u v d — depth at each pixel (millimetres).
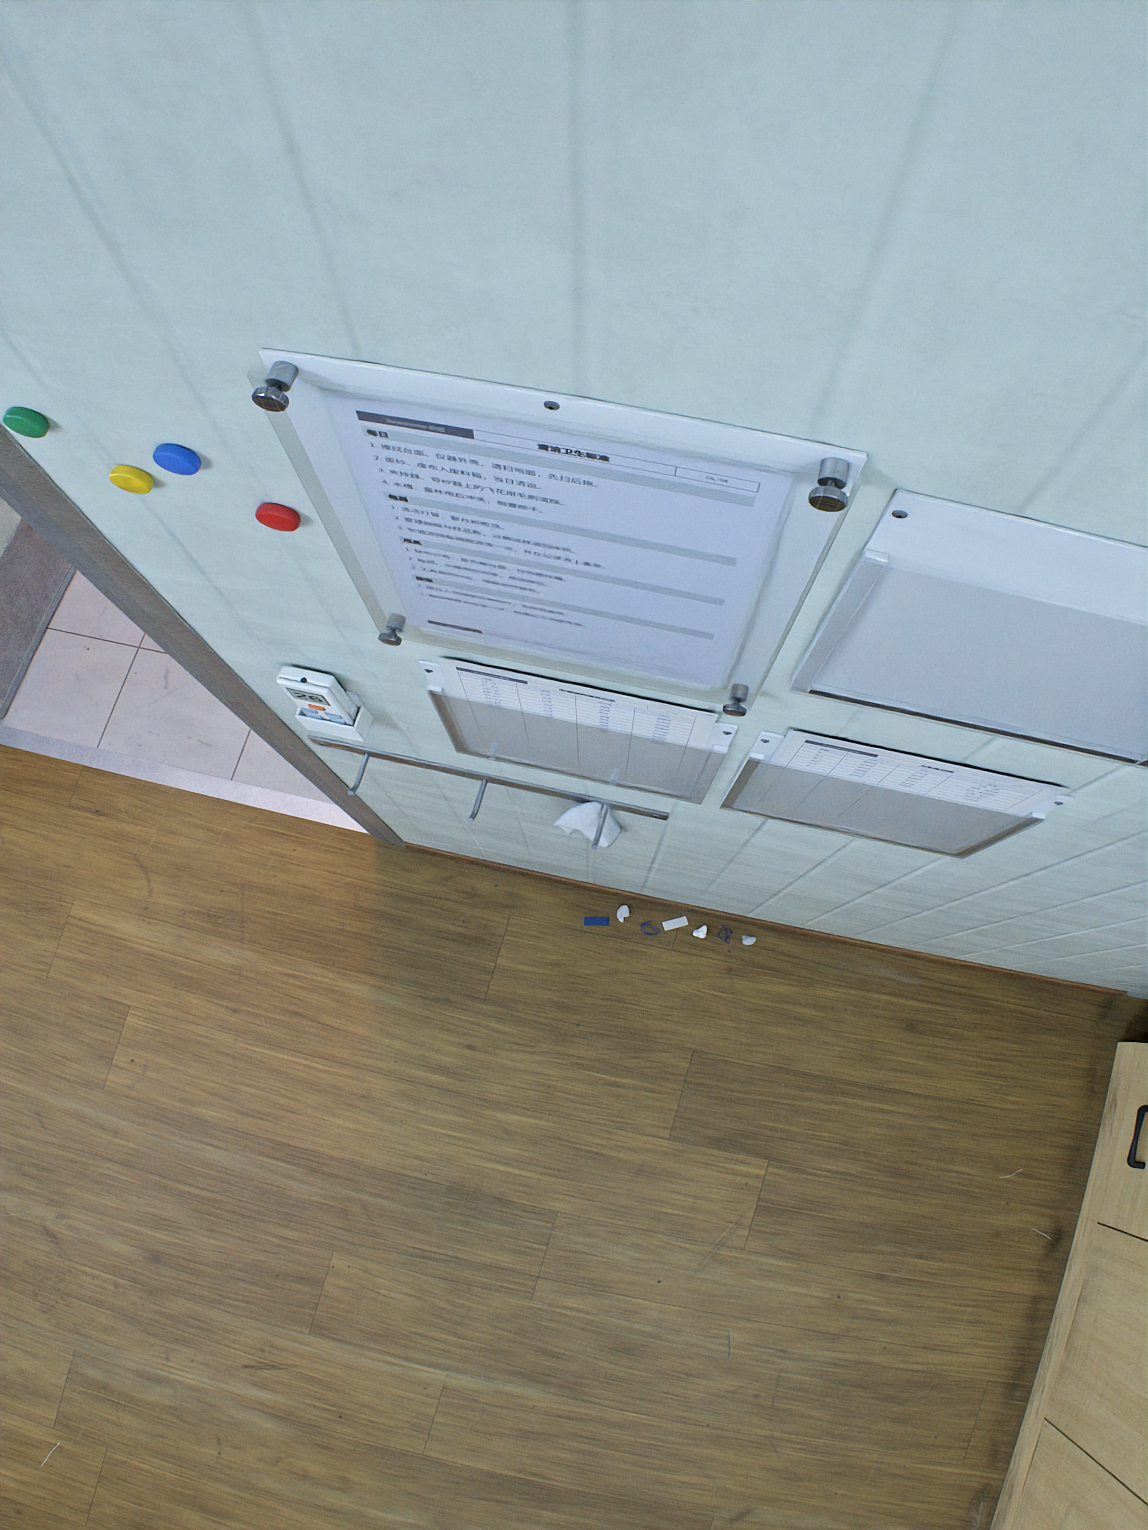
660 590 632
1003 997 2059
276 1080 2029
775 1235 1929
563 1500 1772
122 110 331
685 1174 1968
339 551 706
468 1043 2050
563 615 702
